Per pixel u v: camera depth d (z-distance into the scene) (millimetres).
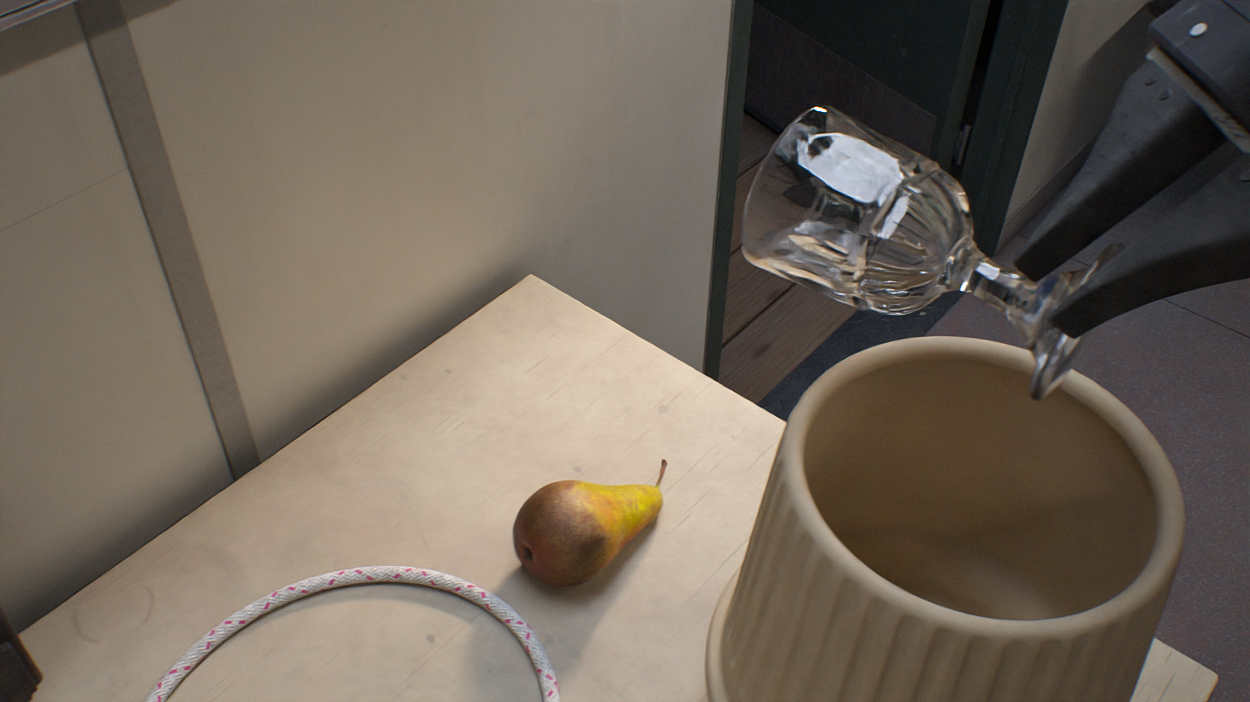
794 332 2064
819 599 547
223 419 839
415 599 784
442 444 882
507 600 784
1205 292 2151
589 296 1154
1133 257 439
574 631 767
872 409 659
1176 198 2356
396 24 796
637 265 1198
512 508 839
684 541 820
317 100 773
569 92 978
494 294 1028
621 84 1030
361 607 779
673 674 745
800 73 2344
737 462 872
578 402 914
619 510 780
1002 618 739
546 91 954
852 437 674
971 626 500
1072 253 488
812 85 2328
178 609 776
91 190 674
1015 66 1957
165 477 824
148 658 750
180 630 765
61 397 725
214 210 749
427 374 934
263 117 745
